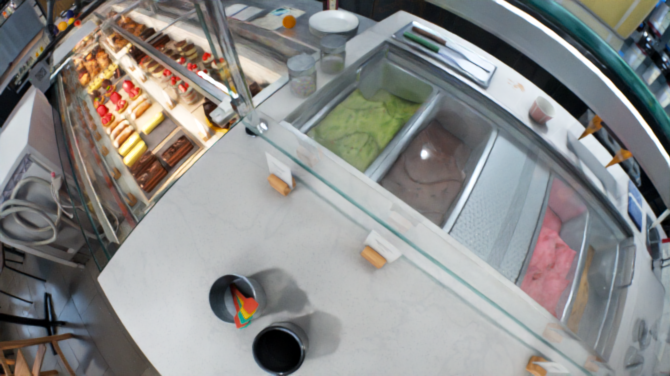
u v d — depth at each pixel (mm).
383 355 318
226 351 312
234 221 397
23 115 574
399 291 358
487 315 337
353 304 349
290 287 358
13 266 989
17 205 536
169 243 376
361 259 377
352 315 343
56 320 919
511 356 304
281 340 320
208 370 296
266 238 387
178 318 326
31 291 952
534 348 305
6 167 449
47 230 738
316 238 389
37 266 1052
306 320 338
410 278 366
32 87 1756
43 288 993
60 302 985
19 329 759
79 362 835
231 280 345
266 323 334
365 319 340
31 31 1290
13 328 732
